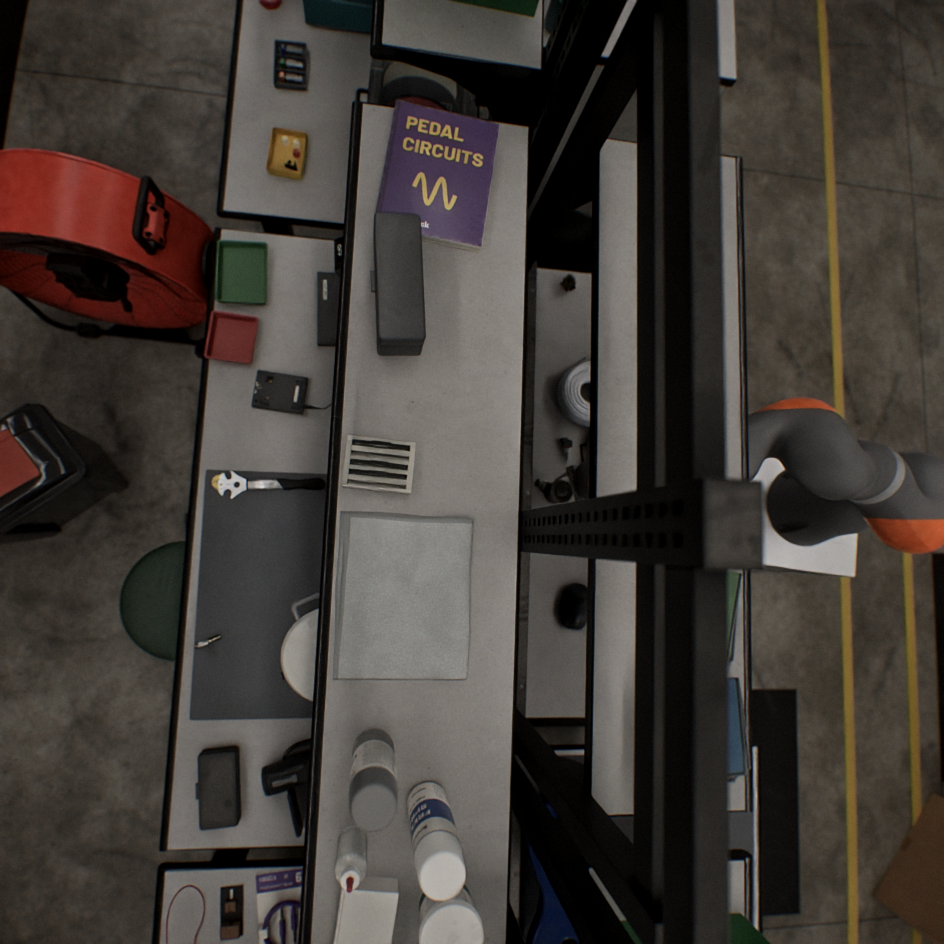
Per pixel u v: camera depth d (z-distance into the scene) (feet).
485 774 3.053
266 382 4.656
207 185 7.393
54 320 6.955
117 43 7.414
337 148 5.018
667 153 1.784
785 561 5.466
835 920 7.600
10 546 6.633
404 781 2.990
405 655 3.044
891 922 7.712
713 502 1.442
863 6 9.257
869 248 8.768
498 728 3.087
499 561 3.181
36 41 7.266
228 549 4.542
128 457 6.919
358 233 3.257
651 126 2.449
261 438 4.673
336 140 5.025
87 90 7.296
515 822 4.549
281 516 4.627
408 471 3.080
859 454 3.536
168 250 5.276
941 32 9.459
